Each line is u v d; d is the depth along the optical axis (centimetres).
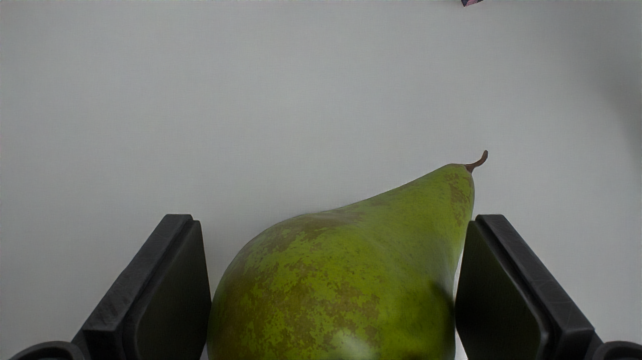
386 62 19.1
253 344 8.1
